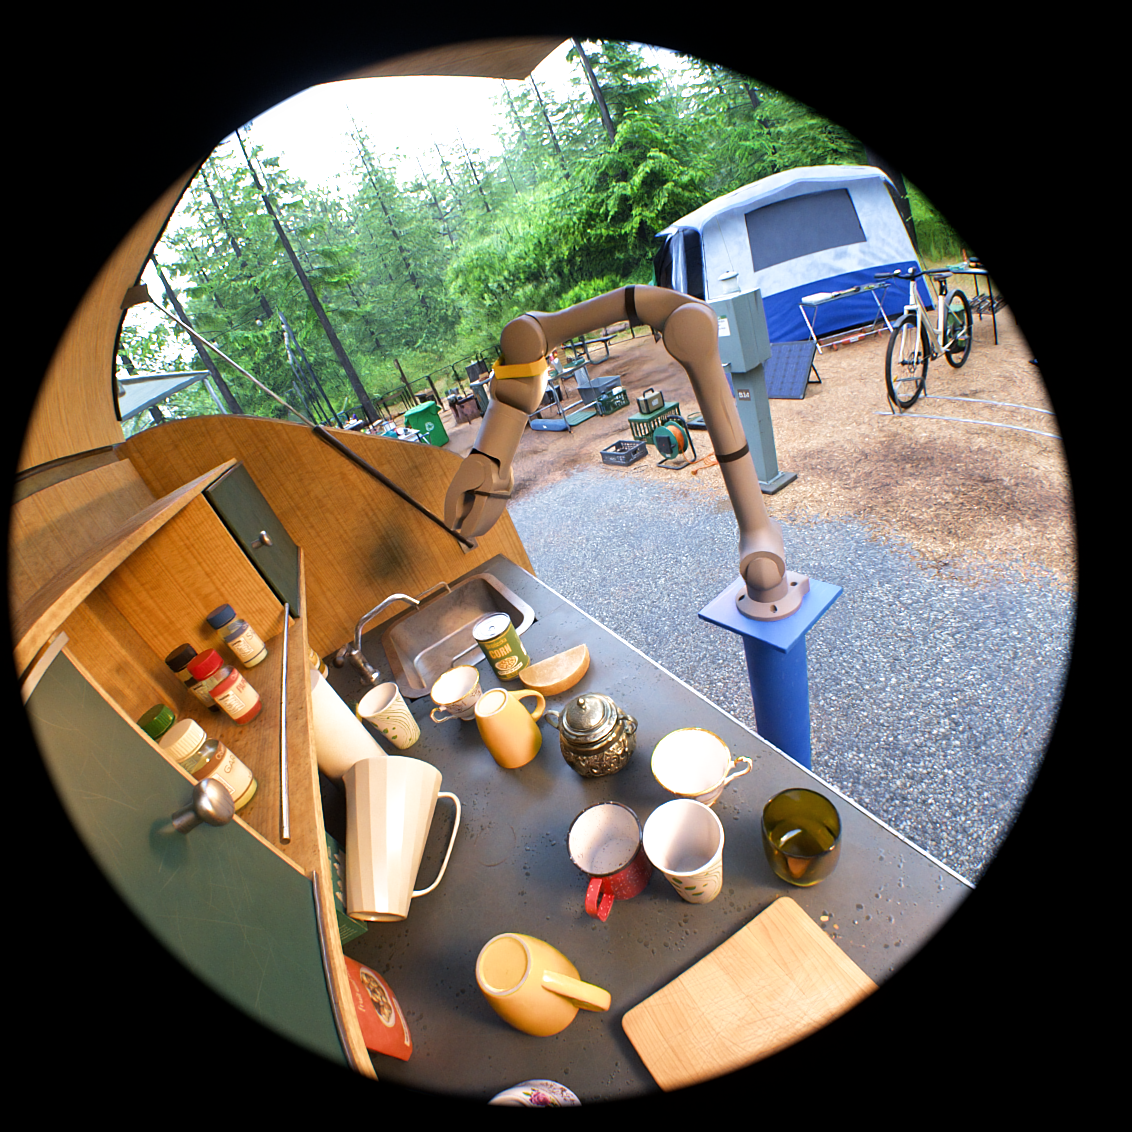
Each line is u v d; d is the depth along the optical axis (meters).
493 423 0.689
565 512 3.777
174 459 0.957
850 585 1.983
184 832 0.222
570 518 3.643
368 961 0.531
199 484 0.644
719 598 0.821
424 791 0.637
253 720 0.542
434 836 0.665
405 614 1.291
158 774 0.232
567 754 0.636
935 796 1.169
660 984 0.418
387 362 20.894
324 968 0.255
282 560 0.881
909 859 0.420
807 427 3.482
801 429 3.492
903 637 1.654
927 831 1.105
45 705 0.172
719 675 1.857
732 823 0.533
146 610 0.633
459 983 0.480
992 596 1.617
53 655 0.192
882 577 1.945
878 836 0.453
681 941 0.447
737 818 0.535
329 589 1.207
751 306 2.364
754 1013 0.351
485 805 0.682
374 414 16.118
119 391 0.900
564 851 0.580
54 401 0.578
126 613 0.620
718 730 0.647
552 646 0.940
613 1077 0.354
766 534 0.679
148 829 0.198
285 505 1.098
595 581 2.761
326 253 13.962
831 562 2.152
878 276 3.027
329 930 0.284
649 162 9.665
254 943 0.216
